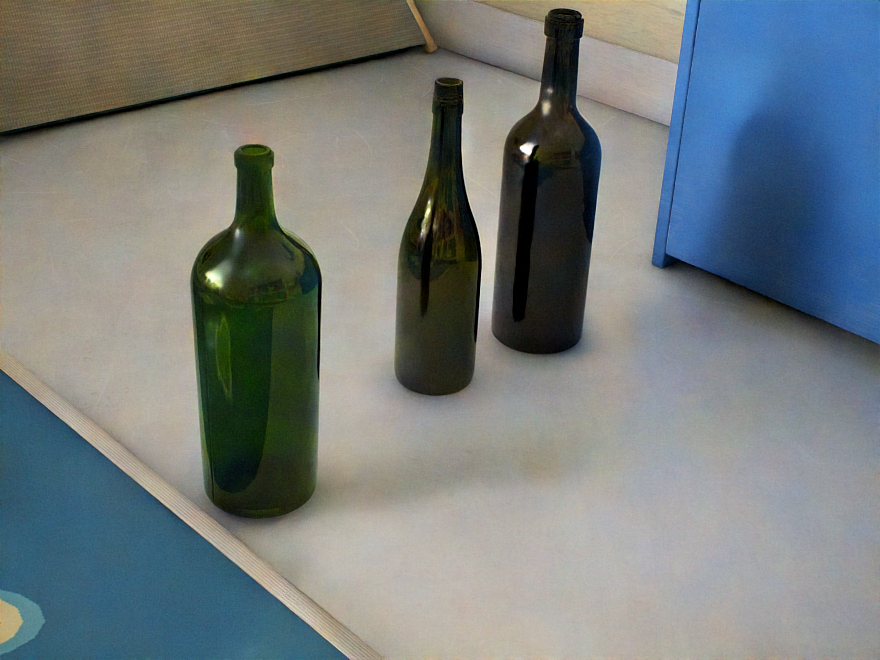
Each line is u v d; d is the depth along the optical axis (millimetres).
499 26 2254
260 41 2113
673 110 1494
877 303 1373
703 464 1203
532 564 1061
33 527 1065
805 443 1244
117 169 1778
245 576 1023
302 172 1801
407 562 1055
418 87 2165
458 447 1209
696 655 974
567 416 1267
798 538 1110
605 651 973
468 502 1133
